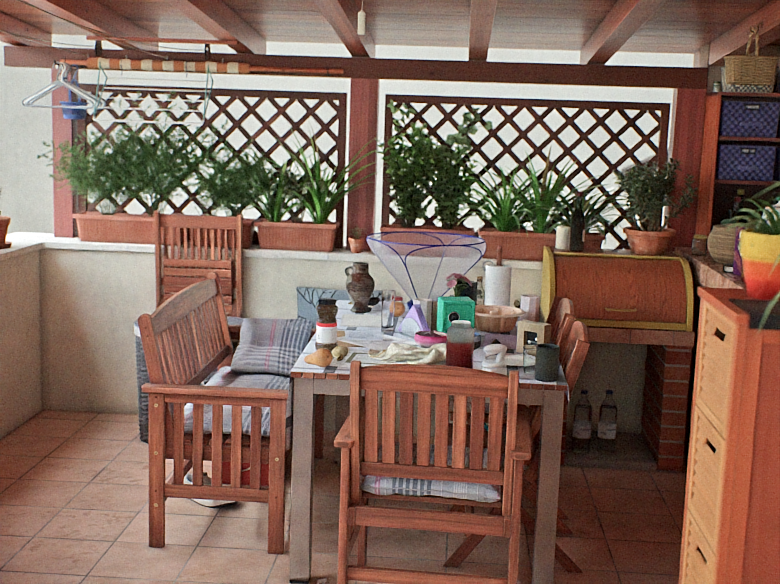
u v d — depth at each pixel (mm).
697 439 2763
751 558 2477
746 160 5552
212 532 4386
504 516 3555
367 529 4472
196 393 4089
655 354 5527
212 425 4136
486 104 5876
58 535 4307
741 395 2417
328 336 4093
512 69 5797
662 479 5231
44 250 5929
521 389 3774
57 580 3903
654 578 4093
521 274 5771
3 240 5580
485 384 3415
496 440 3486
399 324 4705
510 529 3513
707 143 5670
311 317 5746
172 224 5805
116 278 5926
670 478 5250
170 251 5862
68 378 6032
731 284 4642
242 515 4580
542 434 3792
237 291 5830
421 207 5847
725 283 4747
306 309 5763
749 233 2574
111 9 5470
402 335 4471
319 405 5313
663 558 4284
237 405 4113
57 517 4493
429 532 4463
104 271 5924
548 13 5106
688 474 2819
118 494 4780
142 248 5870
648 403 5657
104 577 3939
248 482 4949
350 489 3596
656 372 5470
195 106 5995
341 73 5822
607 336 5237
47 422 5819
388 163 5809
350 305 5122
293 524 3906
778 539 2466
